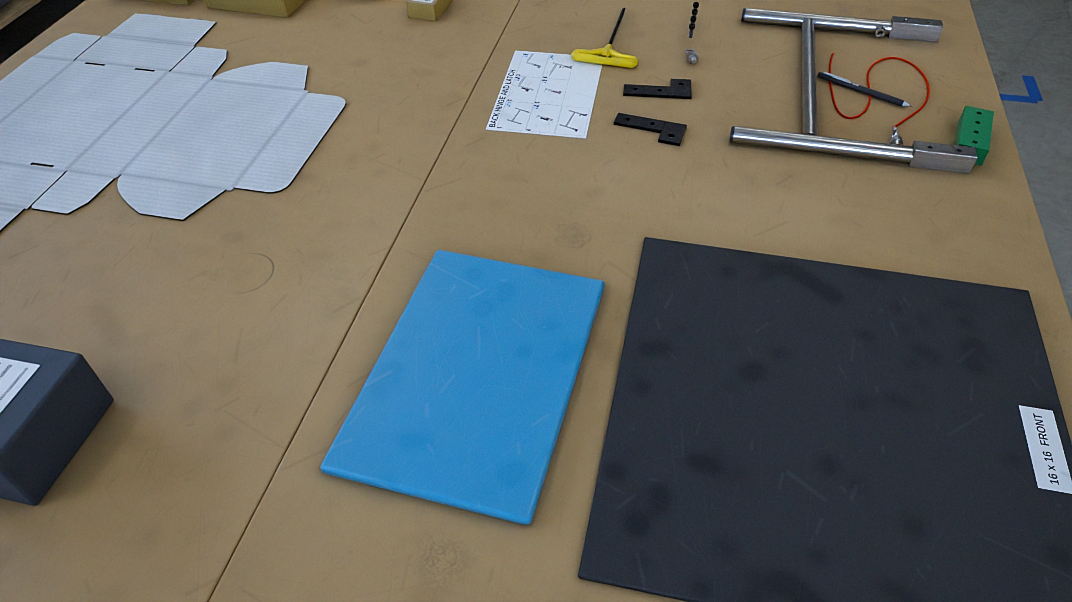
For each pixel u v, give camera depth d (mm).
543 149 1034
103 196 980
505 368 768
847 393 748
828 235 911
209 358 798
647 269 868
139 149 1043
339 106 1107
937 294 836
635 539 650
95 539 663
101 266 893
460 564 643
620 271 875
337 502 684
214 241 919
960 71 1152
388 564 644
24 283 876
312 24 1279
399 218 943
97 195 981
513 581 633
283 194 978
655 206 951
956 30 1235
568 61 1186
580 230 923
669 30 1248
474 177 996
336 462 698
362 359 794
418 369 769
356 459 699
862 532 651
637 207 951
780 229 919
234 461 714
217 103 1117
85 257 904
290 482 698
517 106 1104
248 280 874
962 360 774
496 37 1241
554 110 1096
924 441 711
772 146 1023
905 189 967
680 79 1139
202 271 885
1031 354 778
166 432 736
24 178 1003
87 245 918
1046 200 2264
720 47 1209
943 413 731
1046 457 697
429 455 701
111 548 657
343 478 700
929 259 881
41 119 1095
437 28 1264
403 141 1052
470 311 821
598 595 624
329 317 834
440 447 707
